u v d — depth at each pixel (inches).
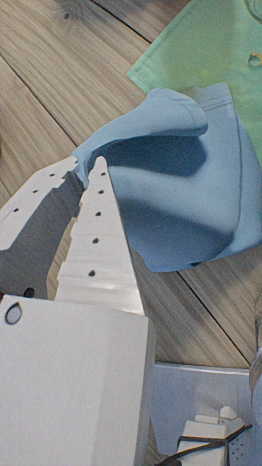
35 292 3.08
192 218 5.69
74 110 10.50
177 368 9.99
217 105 7.26
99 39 9.27
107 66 9.35
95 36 9.32
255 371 4.44
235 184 7.34
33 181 3.34
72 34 9.81
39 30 10.64
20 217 2.85
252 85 7.06
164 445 11.24
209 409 9.58
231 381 8.89
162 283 9.99
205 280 9.09
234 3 6.64
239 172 7.26
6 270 2.53
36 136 11.86
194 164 7.47
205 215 6.05
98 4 9.06
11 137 12.77
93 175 3.20
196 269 9.19
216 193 7.24
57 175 3.33
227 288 8.74
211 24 7.17
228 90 7.05
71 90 10.39
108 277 2.11
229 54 7.16
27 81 11.55
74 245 2.44
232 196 7.34
